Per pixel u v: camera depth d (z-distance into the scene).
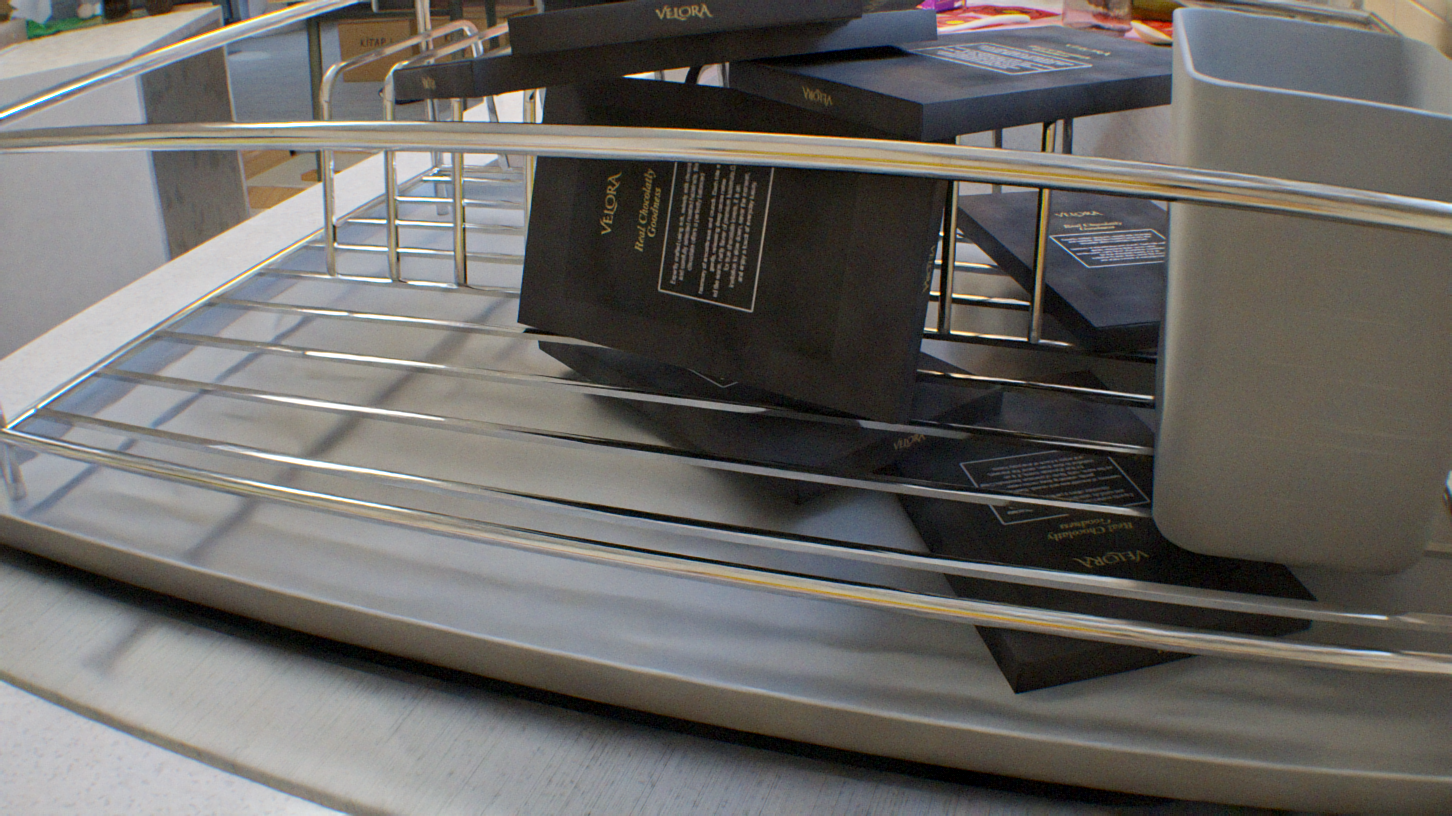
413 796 0.239
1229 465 0.243
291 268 0.505
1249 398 0.235
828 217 0.318
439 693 0.269
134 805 0.236
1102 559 0.286
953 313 0.448
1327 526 0.242
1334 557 0.245
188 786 0.242
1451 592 0.275
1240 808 0.225
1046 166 0.201
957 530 0.301
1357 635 0.264
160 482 0.351
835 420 0.327
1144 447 0.303
